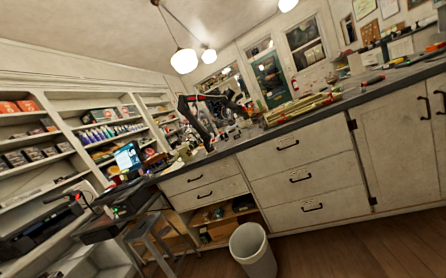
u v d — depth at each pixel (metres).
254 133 1.024
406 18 2.627
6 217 1.302
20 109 1.479
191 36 3.448
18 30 1.688
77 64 2.368
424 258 0.755
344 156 0.873
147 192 1.137
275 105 5.473
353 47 4.072
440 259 0.729
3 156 1.269
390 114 0.763
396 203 0.909
